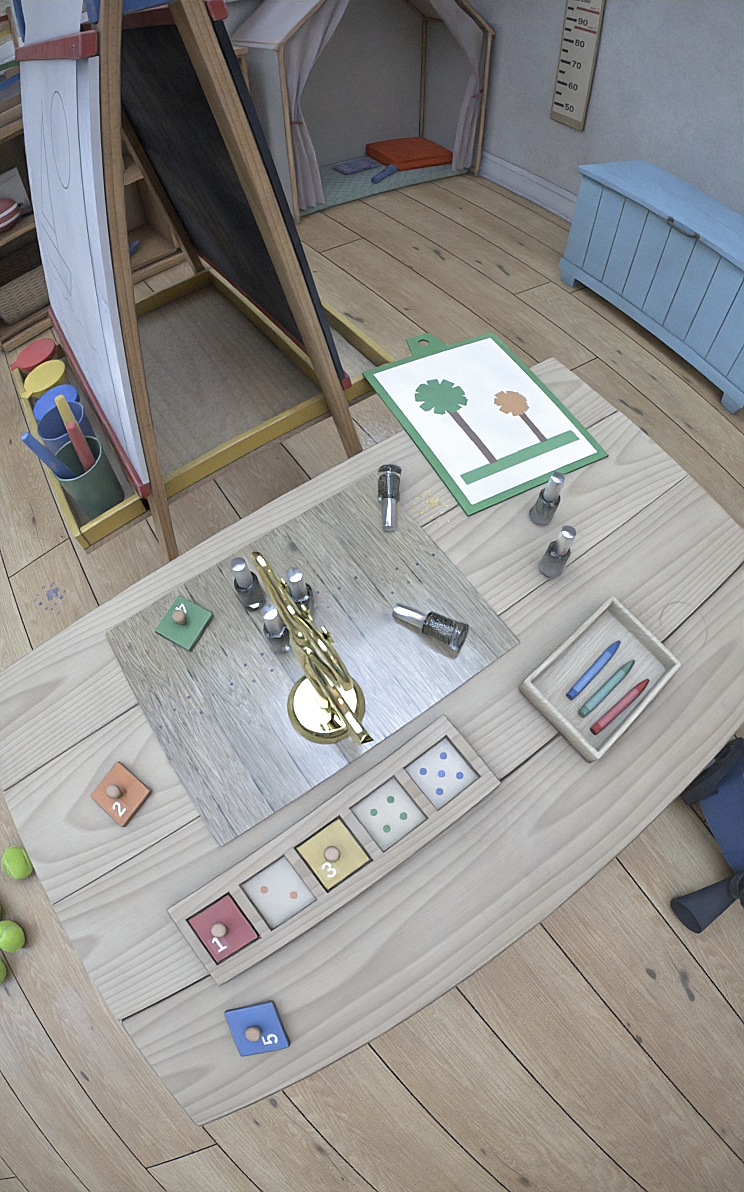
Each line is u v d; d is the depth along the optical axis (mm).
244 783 538
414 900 490
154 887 492
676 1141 654
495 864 504
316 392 821
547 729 562
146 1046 416
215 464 744
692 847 943
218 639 606
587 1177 640
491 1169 671
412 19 1581
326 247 1797
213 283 957
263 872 497
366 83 1812
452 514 676
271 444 783
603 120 1467
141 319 927
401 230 1852
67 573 1219
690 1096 704
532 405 753
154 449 609
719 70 966
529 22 1320
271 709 572
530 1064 776
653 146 1394
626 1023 798
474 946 469
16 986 814
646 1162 639
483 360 794
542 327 1584
